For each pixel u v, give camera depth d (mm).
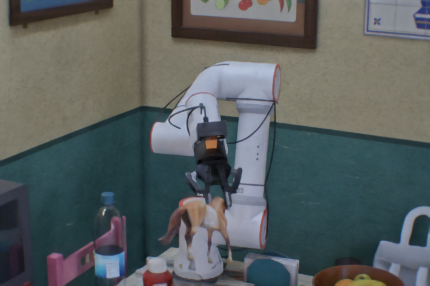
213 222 1746
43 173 2859
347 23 2917
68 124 2955
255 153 2358
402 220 3006
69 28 2879
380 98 2930
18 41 2639
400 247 2899
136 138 3400
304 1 2958
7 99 2631
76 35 2923
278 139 3159
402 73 2870
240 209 2347
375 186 3023
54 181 2925
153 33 3297
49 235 2939
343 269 2360
